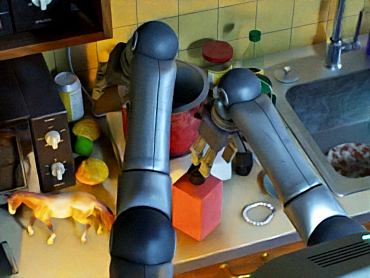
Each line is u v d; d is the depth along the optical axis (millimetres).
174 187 1649
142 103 1182
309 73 2132
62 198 1628
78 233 1721
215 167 1792
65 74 1939
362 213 1764
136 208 1131
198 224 1666
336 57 2120
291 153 1274
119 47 1313
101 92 1413
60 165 1717
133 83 1202
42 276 1635
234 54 2161
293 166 1265
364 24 2247
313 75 2125
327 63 2140
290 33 2179
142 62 1201
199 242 1700
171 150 1780
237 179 1840
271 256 1817
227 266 1780
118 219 1121
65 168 1742
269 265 793
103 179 1826
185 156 1807
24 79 1721
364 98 2205
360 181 1830
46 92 1687
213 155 1463
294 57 2190
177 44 1232
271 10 2106
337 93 2161
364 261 742
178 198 1661
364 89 2185
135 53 1226
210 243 1698
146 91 1186
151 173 1143
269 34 2156
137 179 1138
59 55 1978
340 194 1799
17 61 1769
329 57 2124
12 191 1731
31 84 1708
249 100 1314
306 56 2193
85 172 1815
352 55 2191
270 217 1746
